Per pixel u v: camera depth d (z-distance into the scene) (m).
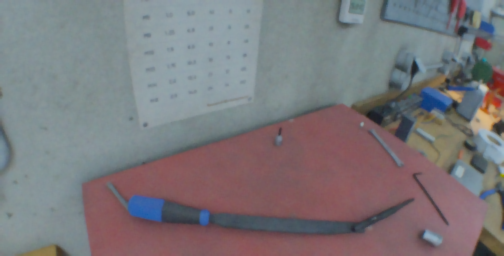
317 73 0.520
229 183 0.354
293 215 0.314
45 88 0.236
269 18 0.375
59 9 0.201
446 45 1.021
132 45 0.280
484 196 0.461
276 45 0.415
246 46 0.382
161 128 0.374
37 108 0.239
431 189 0.365
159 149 0.393
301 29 0.425
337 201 0.339
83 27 0.231
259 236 0.284
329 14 0.443
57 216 0.330
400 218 0.313
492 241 0.372
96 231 0.255
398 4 0.538
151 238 0.263
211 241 0.272
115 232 0.260
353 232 0.290
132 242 0.254
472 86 0.846
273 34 0.398
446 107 0.772
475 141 0.687
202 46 0.339
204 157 0.396
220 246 0.267
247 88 0.432
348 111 0.576
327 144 0.455
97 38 0.248
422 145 0.628
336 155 0.429
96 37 0.247
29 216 0.293
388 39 0.622
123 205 0.292
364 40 0.556
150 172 0.354
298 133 0.477
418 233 0.289
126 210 0.290
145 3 0.260
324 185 0.365
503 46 2.159
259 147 0.430
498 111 1.074
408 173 0.399
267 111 0.495
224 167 0.381
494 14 1.740
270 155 0.415
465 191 0.360
